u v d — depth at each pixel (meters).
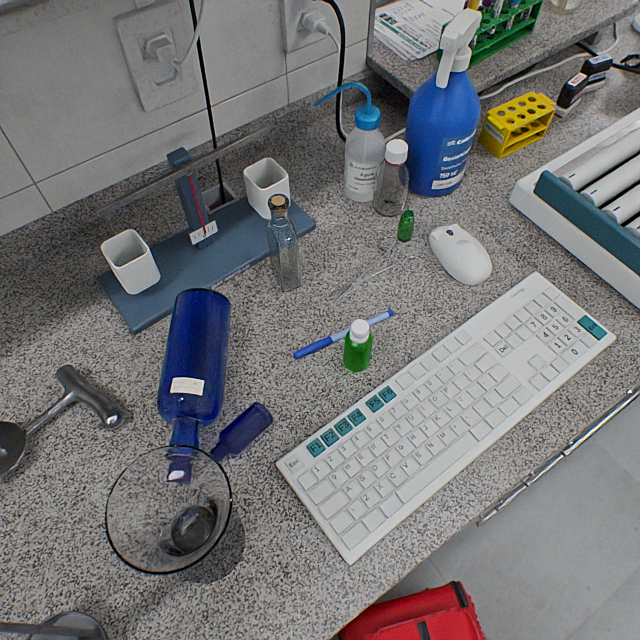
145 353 0.696
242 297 0.739
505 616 1.327
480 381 0.652
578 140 0.897
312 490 0.587
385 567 0.562
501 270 0.759
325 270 0.762
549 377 0.654
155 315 0.710
